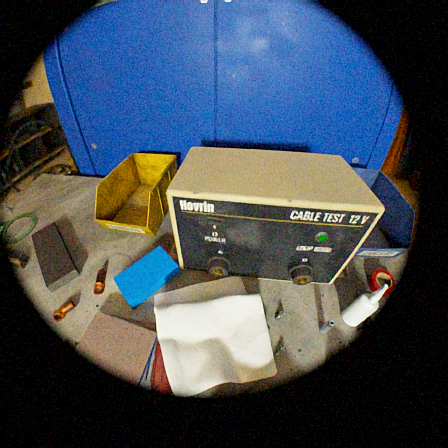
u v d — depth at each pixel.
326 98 0.486
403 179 2.237
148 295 0.340
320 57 0.432
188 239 0.326
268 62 0.463
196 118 0.581
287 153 0.368
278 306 0.326
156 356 0.241
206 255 0.345
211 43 0.458
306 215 0.255
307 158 0.349
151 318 0.312
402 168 2.190
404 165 2.159
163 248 0.440
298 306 0.323
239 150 0.382
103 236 0.469
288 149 0.591
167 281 0.367
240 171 0.312
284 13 0.390
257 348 0.258
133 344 0.257
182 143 0.637
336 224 0.256
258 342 0.263
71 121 0.639
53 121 2.878
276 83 0.489
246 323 0.284
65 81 0.564
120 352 0.245
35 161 2.548
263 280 0.370
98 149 0.705
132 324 0.282
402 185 2.118
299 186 0.274
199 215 0.287
